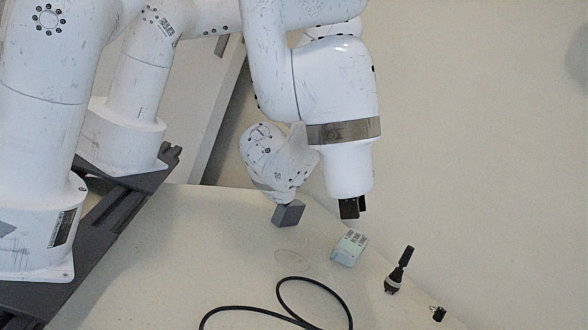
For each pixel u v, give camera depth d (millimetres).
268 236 872
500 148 855
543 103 810
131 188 746
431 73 974
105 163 764
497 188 852
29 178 458
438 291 914
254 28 456
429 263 934
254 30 457
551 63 807
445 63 953
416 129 986
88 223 616
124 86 753
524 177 820
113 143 755
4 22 3996
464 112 912
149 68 747
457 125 920
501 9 880
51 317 443
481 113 888
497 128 863
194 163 1357
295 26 470
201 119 1351
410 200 979
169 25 732
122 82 753
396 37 1046
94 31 436
